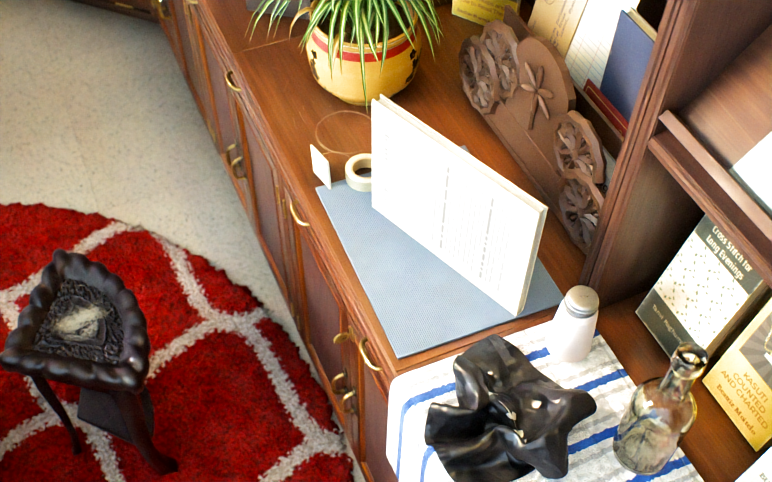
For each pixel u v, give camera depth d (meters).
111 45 2.782
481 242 1.093
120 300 1.655
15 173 2.434
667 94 0.851
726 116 0.848
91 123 2.560
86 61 2.732
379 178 1.188
